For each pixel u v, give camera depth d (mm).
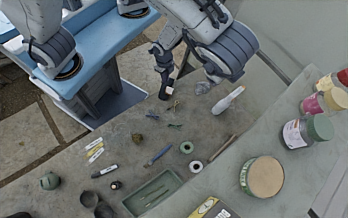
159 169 755
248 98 1221
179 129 830
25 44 338
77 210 621
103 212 634
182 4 159
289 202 304
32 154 1320
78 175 682
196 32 179
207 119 886
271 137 357
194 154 806
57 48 369
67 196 636
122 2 557
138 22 604
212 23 173
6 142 1315
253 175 283
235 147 335
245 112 940
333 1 519
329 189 550
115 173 716
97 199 640
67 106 1045
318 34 599
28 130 1392
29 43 318
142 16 619
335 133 396
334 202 500
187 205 279
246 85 1160
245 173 290
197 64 1452
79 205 631
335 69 622
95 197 650
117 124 803
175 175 722
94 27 565
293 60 761
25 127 1397
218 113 871
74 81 474
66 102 1003
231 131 882
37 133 1400
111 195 675
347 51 562
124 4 578
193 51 217
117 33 567
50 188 582
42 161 1317
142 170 741
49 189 583
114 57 1021
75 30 542
